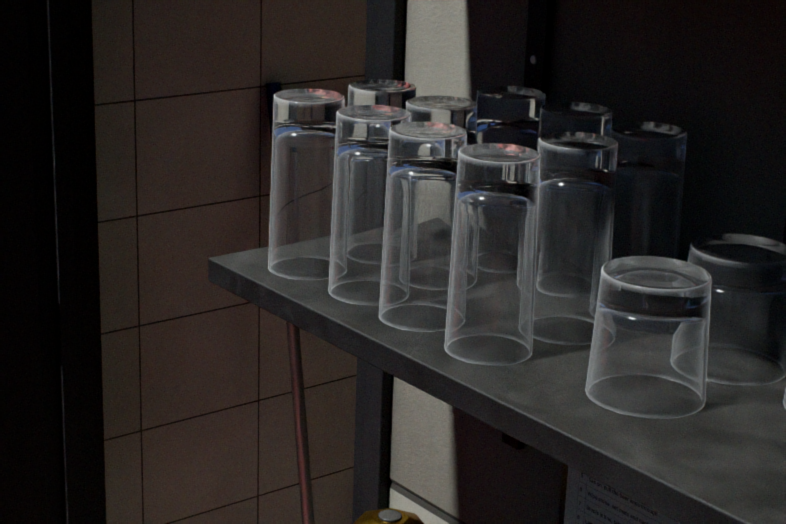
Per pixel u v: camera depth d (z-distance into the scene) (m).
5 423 2.268
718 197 1.177
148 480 2.703
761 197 1.143
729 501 0.876
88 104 2.260
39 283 2.289
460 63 1.396
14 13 2.101
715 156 1.172
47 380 2.343
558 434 0.966
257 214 2.697
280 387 2.837
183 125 2.551
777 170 1.127
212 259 1.285
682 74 1.185
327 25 2.682
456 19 1.390
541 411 0.993
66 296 2.311
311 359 2.867
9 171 2.161
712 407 1.010
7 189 2.167
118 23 2.424
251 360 2.777
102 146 2.465
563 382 1.043
